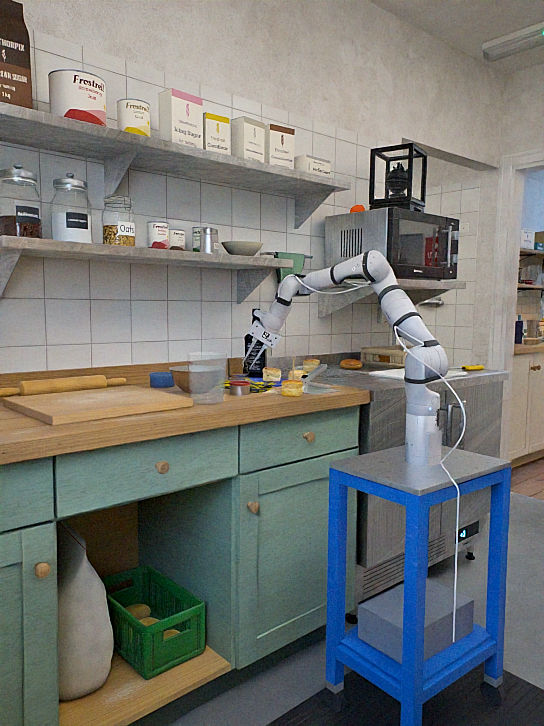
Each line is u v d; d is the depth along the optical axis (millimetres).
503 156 3632
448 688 1836
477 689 1838
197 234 2120
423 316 4142
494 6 2812
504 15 2898
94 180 1941
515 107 3584
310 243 2631
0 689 1293
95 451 1380
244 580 1730
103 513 2044
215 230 2038
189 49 2145
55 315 1891
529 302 5410
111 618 1965
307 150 2570
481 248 3794
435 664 1593
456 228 2679
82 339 1958
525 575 2612
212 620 1811
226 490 1716
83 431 1322
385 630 1623
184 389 1862
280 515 1819
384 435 2088
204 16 2176
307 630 1936
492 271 3742
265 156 2240
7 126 1595
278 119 2445
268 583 1809
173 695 1621
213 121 2048
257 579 1776
